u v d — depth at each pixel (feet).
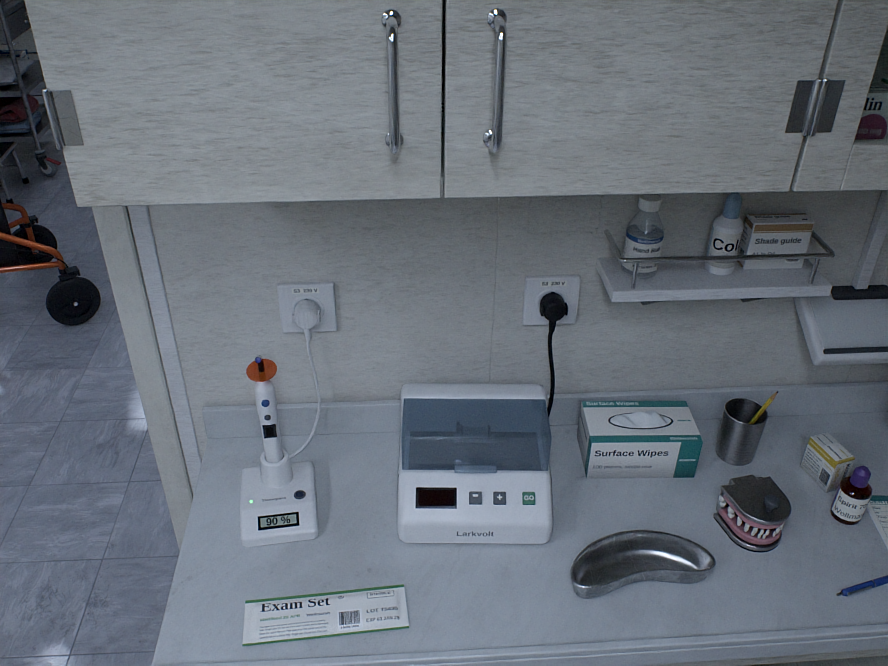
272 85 2.412
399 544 3.789
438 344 4.222
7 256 10.035
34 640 6.624
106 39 2.305
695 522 3.913
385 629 3.392
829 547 3.785
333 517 3.925
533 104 2.498
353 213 3.773
